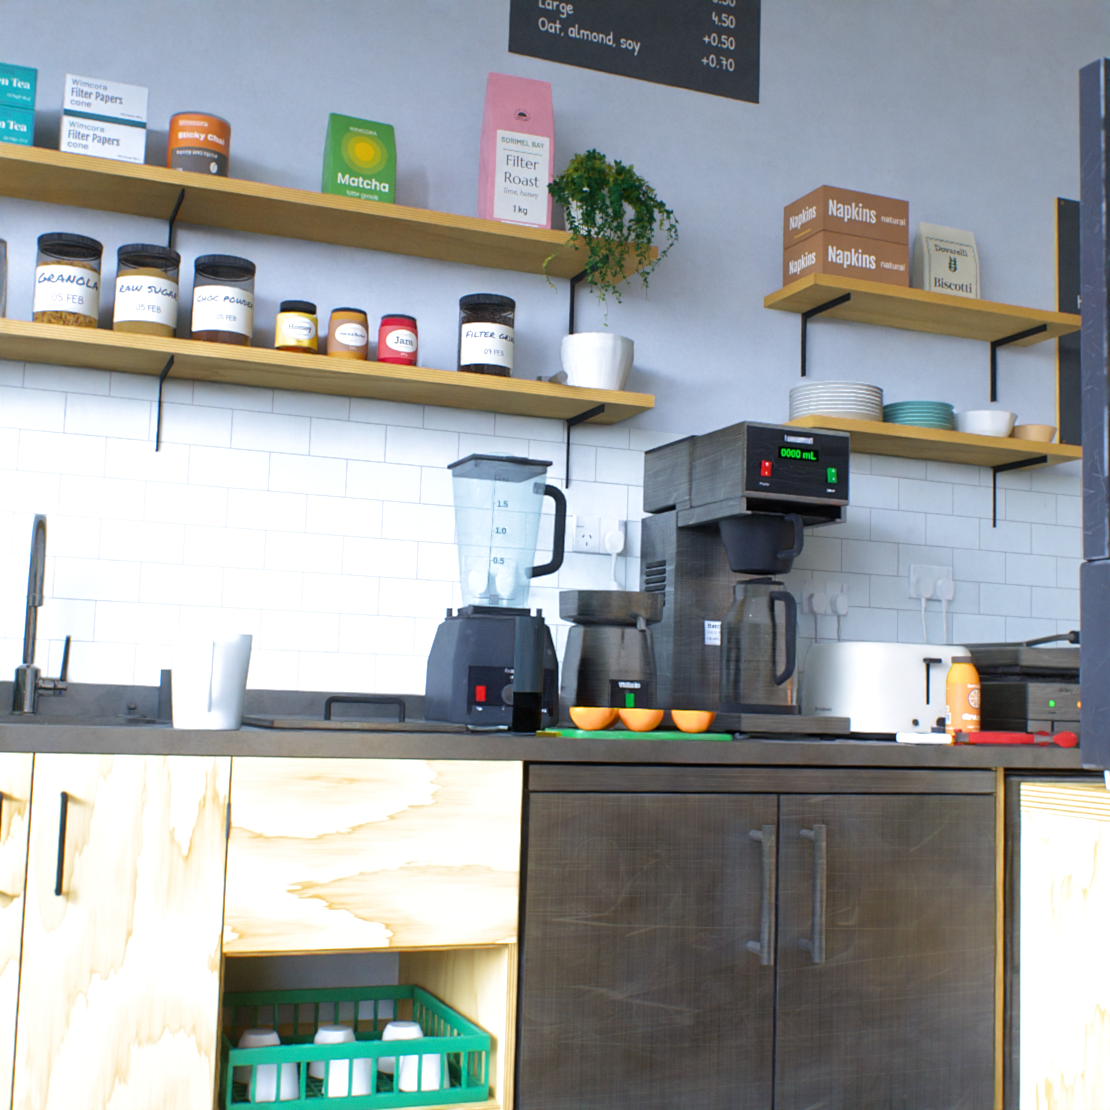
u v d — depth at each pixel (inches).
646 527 115.73
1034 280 135.72
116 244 104.36
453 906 84.52
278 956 104.46
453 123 114.99
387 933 82.92
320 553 107.77
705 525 111.76
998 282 134.09
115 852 77.75
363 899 82.57
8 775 76.07
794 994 92.87
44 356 99.57
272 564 106.36
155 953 78.08
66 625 100.62
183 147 100.27
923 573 127.42
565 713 104.05
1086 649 49.62
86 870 77.12
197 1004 78.67
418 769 84.42
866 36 130.82
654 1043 88.96
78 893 76.87
